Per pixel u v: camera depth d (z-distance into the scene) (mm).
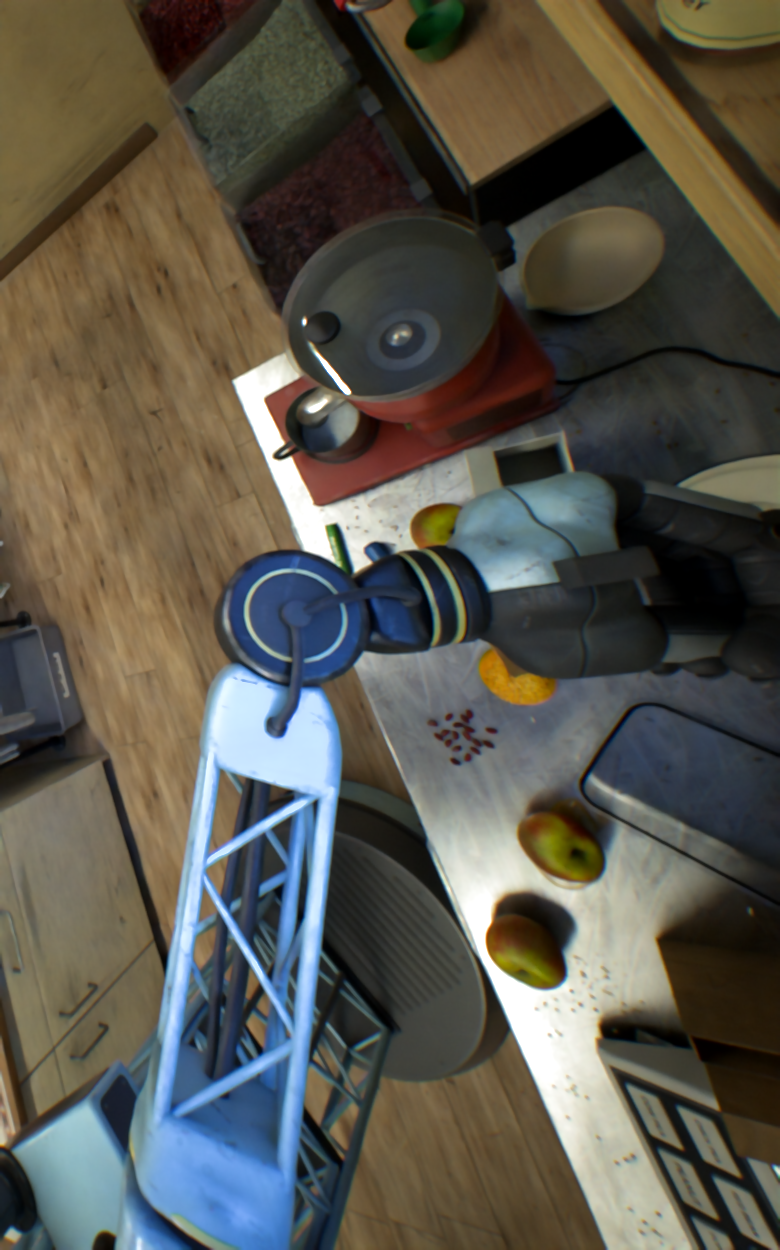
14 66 1719
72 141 2021
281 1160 281
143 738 2065
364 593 316
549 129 739
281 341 1780
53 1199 742
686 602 330
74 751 2268
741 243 255
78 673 2265
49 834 1784
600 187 703
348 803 1443
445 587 323
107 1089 731
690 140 254
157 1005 1823
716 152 249
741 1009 545
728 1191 570
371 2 600
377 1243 1551
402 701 825
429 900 1255
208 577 1918
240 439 1857
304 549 919
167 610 2015
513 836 741
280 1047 293
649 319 672
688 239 654
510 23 768
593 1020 688
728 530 285
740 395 626
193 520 1959
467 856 772
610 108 724
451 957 1227
